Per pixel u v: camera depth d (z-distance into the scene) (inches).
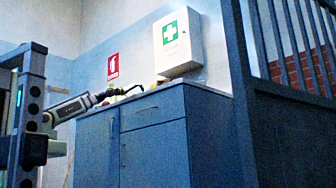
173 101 65.26
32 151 56.17
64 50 153.20
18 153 54.59
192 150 60.72
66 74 149.96
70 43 157.10
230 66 30.49
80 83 144.38
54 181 131.17
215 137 68.30
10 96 70.30
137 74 113.71
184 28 91.21
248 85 29.25
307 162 33.27
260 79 31.36
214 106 71.54
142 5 127.22
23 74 60.07
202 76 90.52
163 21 99.06
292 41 40.97
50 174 130.67
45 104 137.48
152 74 107.42
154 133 67.51
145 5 125.66
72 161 134.97
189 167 58.71
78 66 149.41
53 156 67.78
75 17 164.12
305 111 37.09
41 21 147.73
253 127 27.71
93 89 134.59
